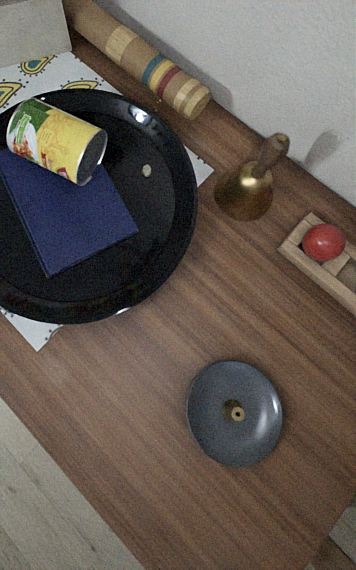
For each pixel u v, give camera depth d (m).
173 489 0.413
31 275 0.475
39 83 0.576
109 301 0.457
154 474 0.418
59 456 0.425
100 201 0.492
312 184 0.519
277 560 0.392
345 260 0.466
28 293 0.467
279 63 0.432
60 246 0.475
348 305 0.457
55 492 1.100
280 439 0.426
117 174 0.515
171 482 0.415
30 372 0.452
